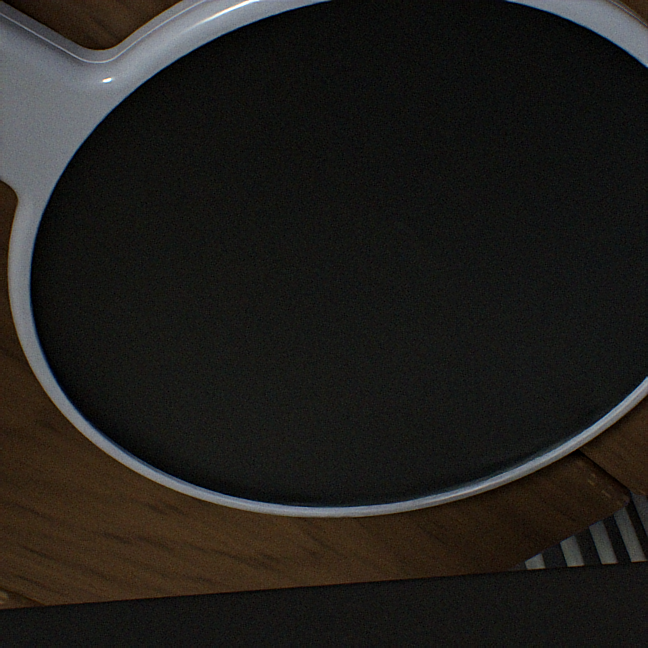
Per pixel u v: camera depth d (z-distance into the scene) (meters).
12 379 0.248
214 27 0.177
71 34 0.188
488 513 0.308
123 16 0.187
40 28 0.183
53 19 0.186
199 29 0.178
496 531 0.315
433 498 0.280
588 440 0.269
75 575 0.307
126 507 0.287
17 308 0.217
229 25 0.177
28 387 0.250
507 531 0.315
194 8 0.179
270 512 0.275
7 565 0.300
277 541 0.306
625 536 0.875
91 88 0.183
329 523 0.302
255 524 0.299
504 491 0.301
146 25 0.185
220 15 0.177
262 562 0.313
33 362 0.228
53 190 0.197
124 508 0.287
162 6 0.186
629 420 0.284
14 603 0.315
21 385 0.249
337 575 0.322
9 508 0.281
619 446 0.292
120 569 0.307
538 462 0.273
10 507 0.281
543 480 0.299
